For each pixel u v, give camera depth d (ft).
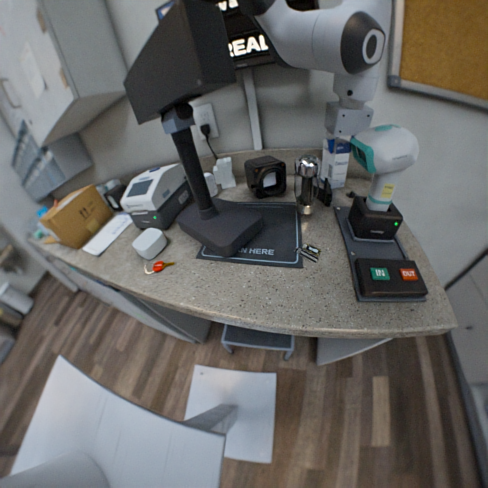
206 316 0.794
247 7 0.335
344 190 1.283
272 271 0.855
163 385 2.591
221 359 2.916
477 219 0.958
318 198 1.235
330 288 0.704
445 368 1.302
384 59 0.611
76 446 0.246
